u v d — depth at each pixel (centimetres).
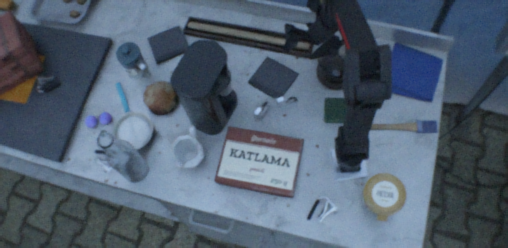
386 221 110.2
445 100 212.7
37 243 207.9
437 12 163.4
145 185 126.0
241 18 145.0
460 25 164.5
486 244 190.6
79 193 216.2
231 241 179.4
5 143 132.1
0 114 136.3
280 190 117.8
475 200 198.9
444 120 215.1
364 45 86.5
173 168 127.2
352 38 88.3
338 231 116.7
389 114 128.1
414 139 124.6
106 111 136.0
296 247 146.9
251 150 122.7
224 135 129.8
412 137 124.8
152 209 191.3
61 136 131.4
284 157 121.1
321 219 117.3
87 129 134.2
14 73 134.6
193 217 146.8
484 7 149.3
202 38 143.2
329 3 100.9
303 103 131.7
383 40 137.6
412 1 160.8
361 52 85.1
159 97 129.7
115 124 130.7
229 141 124.2
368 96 88.1
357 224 117.0
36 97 137.4
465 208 197.8
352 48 86.9
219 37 140.3
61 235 208.6
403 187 112.8
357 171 121.6
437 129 124.0
